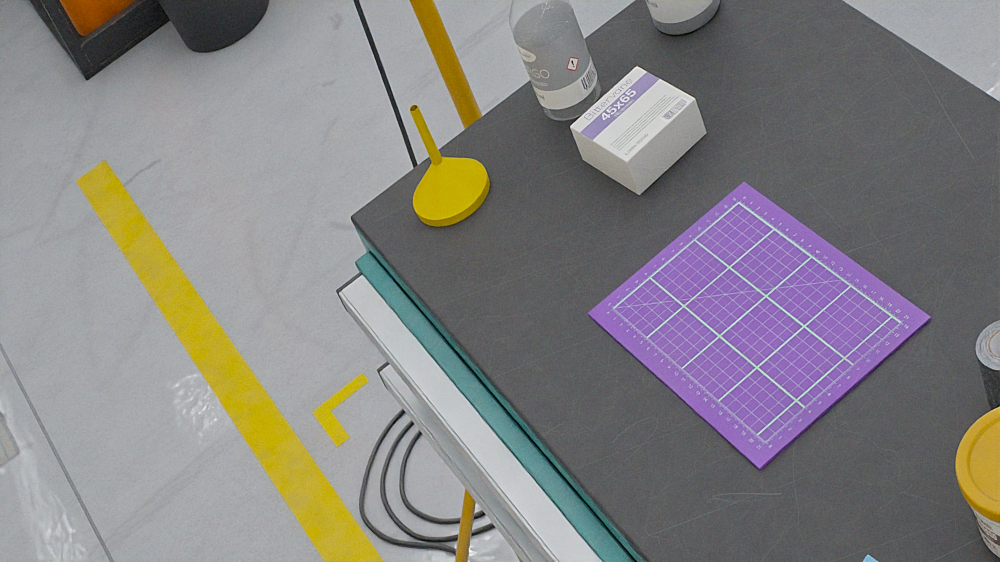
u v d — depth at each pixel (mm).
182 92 3854
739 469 1456
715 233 1633
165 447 3157
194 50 3934
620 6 3498
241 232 3470
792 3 1806
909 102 1656
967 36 3095
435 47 2373
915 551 1348
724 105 1744
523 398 1592
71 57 4085
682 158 1717
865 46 1726
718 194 1668
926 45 3117
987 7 3123
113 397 3293
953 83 1651
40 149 3911
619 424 1532
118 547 3040
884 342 1483
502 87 3468
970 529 1343
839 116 1677
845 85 1701
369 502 2900
